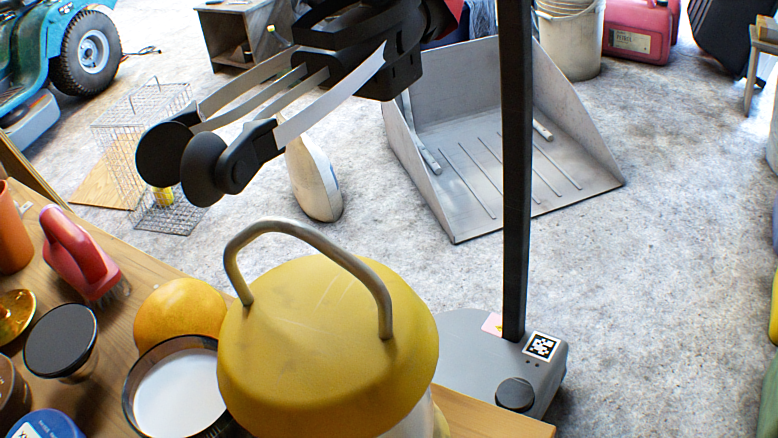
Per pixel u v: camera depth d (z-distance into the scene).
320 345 0.202
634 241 1.488
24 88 2.414
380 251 1.592
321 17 0.394
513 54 0.733
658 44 2.234
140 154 0.301
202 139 0.277
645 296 1.330
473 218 1.641
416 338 0.210
